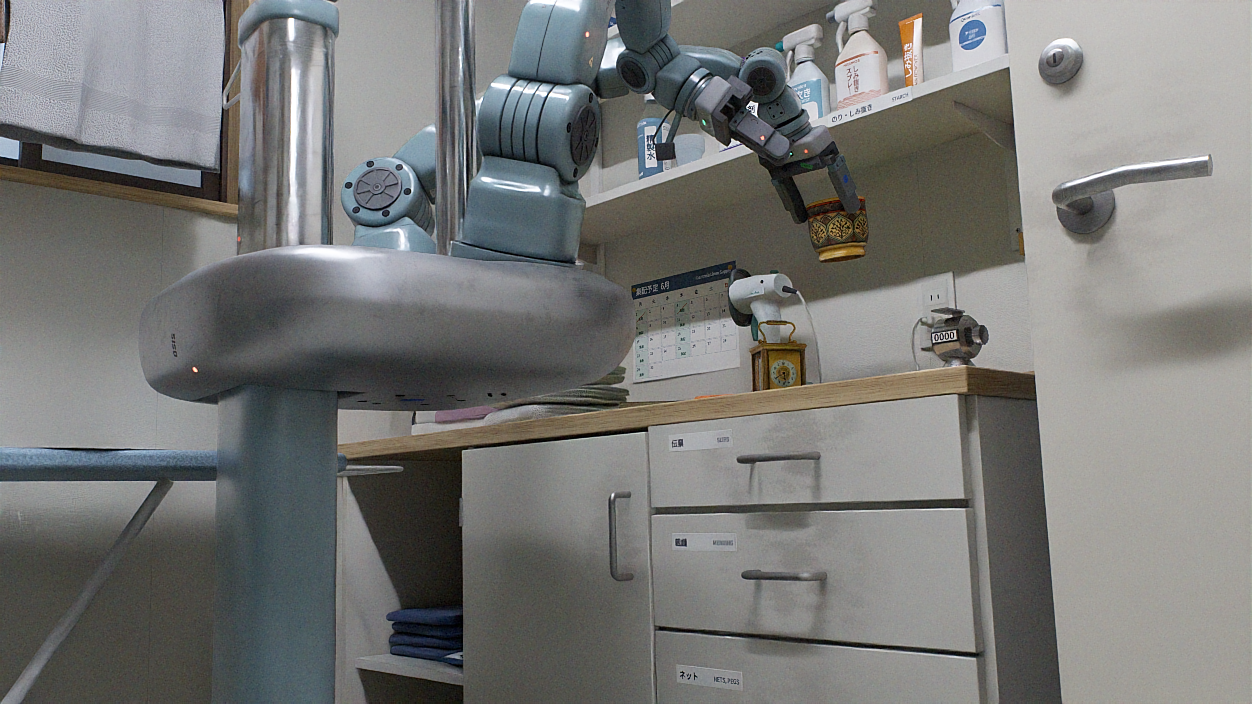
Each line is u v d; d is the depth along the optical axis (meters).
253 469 1.122
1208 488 0.894
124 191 1.895
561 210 1.191
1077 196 0.932
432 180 1.520
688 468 1.420
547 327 1.137
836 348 1.946
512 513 1.684
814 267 1.996
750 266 2.109
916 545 1.167
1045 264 1.012
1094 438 0.966
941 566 1.143
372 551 2.123
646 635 1.451
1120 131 0.970
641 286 2.328
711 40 2.137
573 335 1.159
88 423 1.829
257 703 1.086
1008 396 1.194
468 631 1.744
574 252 1.227
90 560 1.805
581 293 1.167
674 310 2.249
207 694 1.906
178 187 2.071
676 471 1.436
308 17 1.216
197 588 1.917
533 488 1.651
